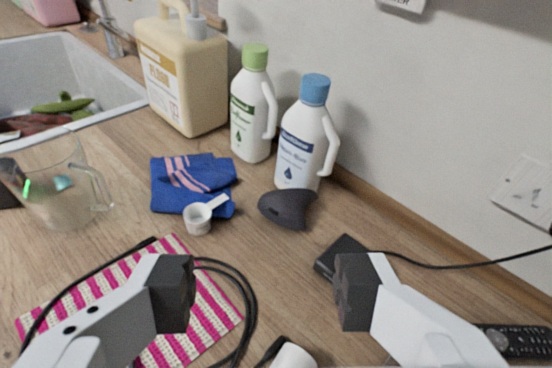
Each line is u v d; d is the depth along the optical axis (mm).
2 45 1023
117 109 827
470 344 67
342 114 641
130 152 714
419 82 507
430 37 466
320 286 527
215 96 735
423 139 547
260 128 663
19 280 484
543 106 415
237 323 468
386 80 543
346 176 685
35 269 499
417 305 78
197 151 739
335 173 704
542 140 432
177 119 743
